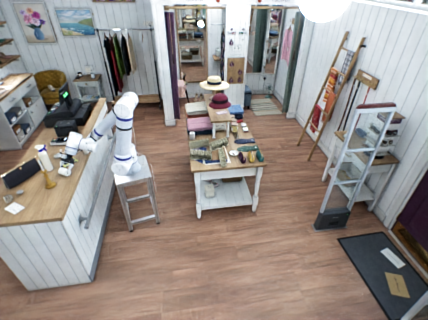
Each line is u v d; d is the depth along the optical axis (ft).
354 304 7.854
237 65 14.863
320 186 12.097
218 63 18.859
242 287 8.209
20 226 6.457
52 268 7.553
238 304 7.792
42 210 6.634
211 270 8.649
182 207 10.884
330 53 13.040
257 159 9.357
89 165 8.823
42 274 7.636
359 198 10.477
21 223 6.365
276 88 20.204
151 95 18.835
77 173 7.830
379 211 10.525
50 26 15.864
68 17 15.718
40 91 17.141
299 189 11.906
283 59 18.448
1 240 6.621
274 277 8.494
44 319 7.364
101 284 8.201
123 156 7.814
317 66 14.337
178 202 11.110
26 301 7.746
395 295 8.076
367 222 10.420
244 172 9.410
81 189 8.003
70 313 7.503
